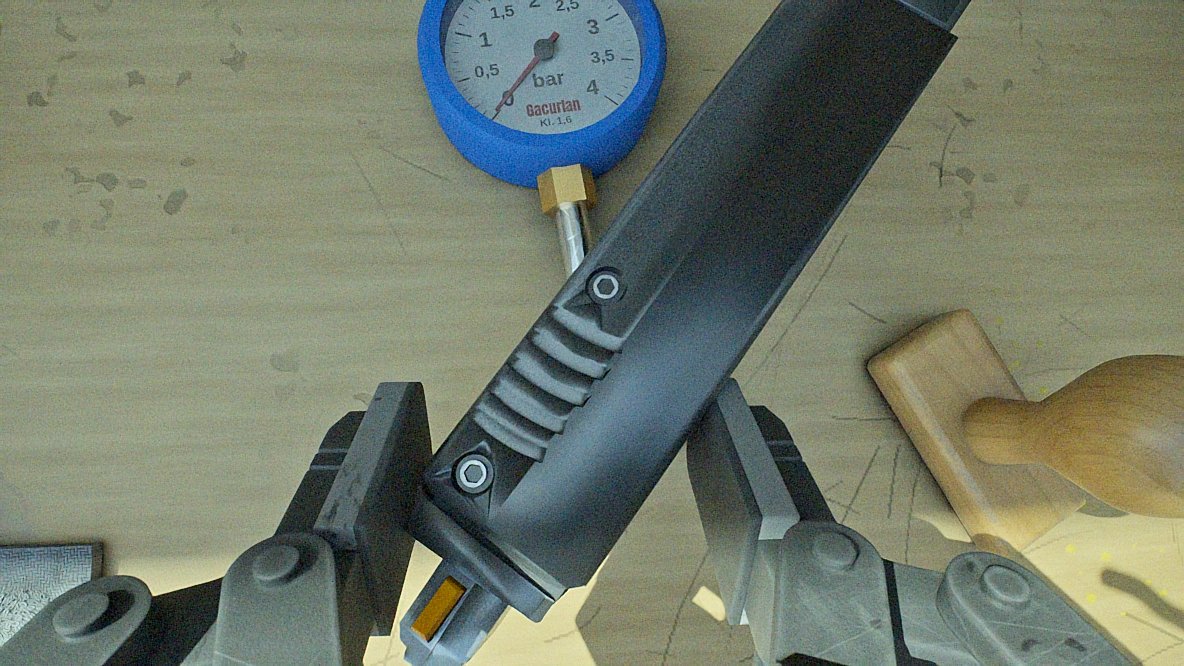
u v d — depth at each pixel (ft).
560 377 0.334
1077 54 0.648
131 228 0.539
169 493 0.513
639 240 0.353
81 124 0.546
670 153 0.368
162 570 0.505
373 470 0.286
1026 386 0.593
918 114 0.621
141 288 0.533
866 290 0.591
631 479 0.318
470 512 0.318
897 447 0.574
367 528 0.258
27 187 0.535
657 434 0.323
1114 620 0.571
